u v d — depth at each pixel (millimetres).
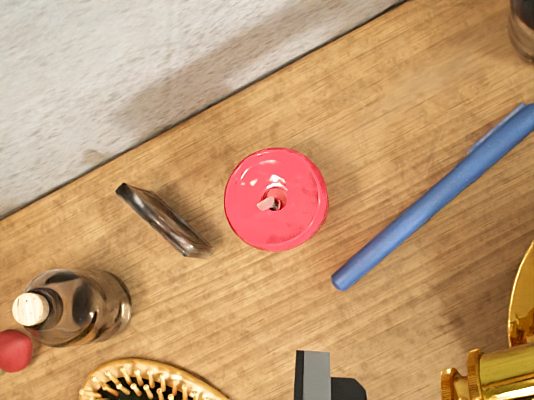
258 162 540
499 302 567
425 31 583
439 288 573
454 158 576
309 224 528
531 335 514
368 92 587
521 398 380
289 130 593
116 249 607
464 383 399
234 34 513
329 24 571
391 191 581
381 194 582
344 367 579
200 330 595
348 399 203
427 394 570
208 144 601
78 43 433
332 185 587
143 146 609
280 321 587
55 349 609
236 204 540
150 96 543
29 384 611
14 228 619
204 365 593
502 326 565
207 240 598
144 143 610
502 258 568
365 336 578
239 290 592
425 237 576
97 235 610
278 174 540
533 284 530
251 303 591
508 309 537
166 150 606
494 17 577
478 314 568
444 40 581
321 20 557
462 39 579
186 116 609
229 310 593
